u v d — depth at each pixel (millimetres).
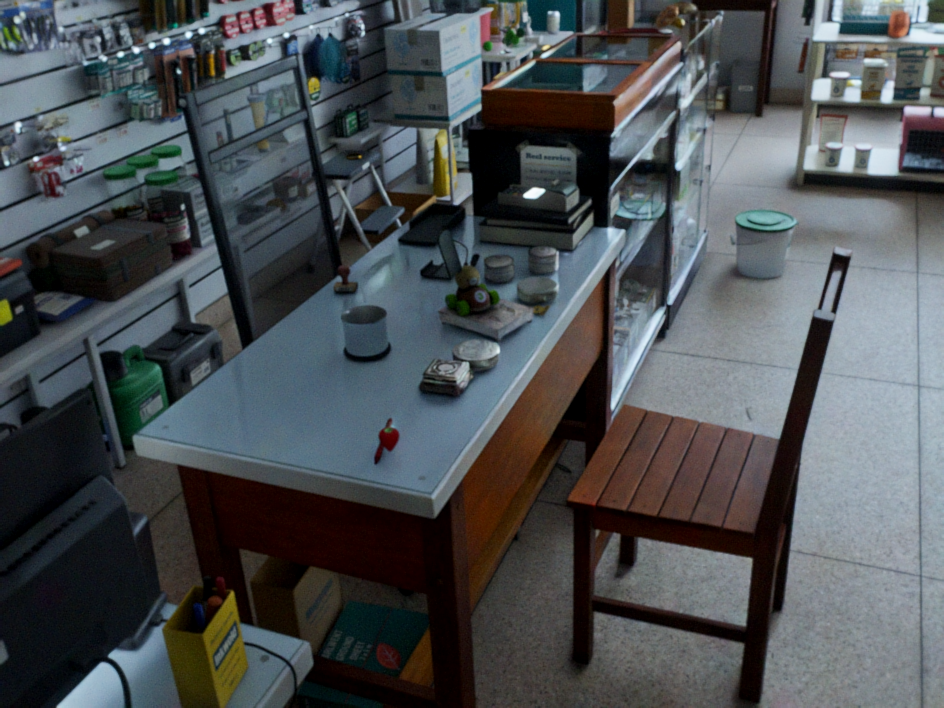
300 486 1597
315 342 1998
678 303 3751
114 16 3122
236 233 2246
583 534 2019
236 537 1844
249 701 1153
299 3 3998
